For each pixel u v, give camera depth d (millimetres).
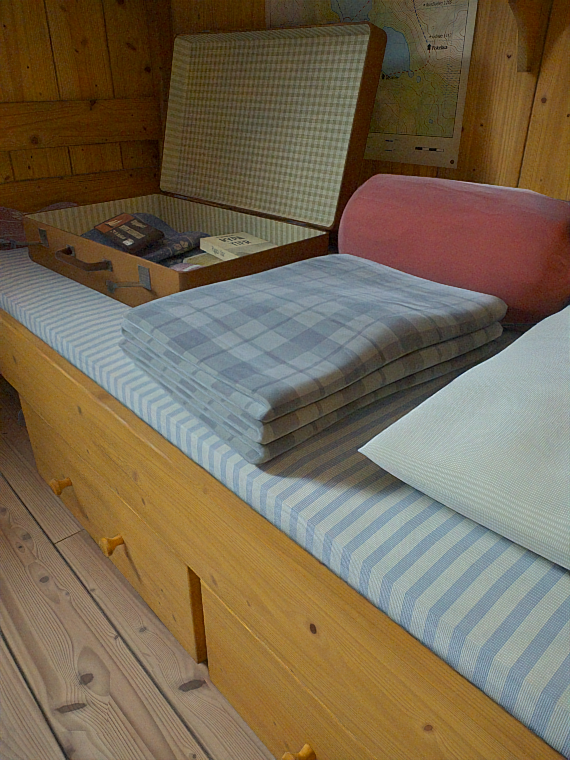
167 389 768
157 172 1874
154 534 809
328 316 748
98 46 1699
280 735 696
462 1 1068
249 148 1333
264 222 1257
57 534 1116
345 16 1267
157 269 953
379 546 532
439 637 470
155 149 1932
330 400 651
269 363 667
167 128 1462
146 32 1776
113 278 1070
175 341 719
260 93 1290
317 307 770
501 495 485
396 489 597
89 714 804
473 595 479
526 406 535
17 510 1177
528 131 1059
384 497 586
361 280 908
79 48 1667
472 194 929
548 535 462
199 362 678
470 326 778
